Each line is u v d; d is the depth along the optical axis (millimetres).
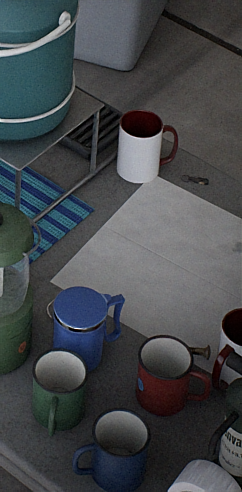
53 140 2484
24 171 2657
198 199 2613
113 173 2664
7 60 2372
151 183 2644
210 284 2447
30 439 2183
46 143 2477
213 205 2602
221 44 4343
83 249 2505
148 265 2479
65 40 2406
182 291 2432
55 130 2505
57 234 2529
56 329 2257
